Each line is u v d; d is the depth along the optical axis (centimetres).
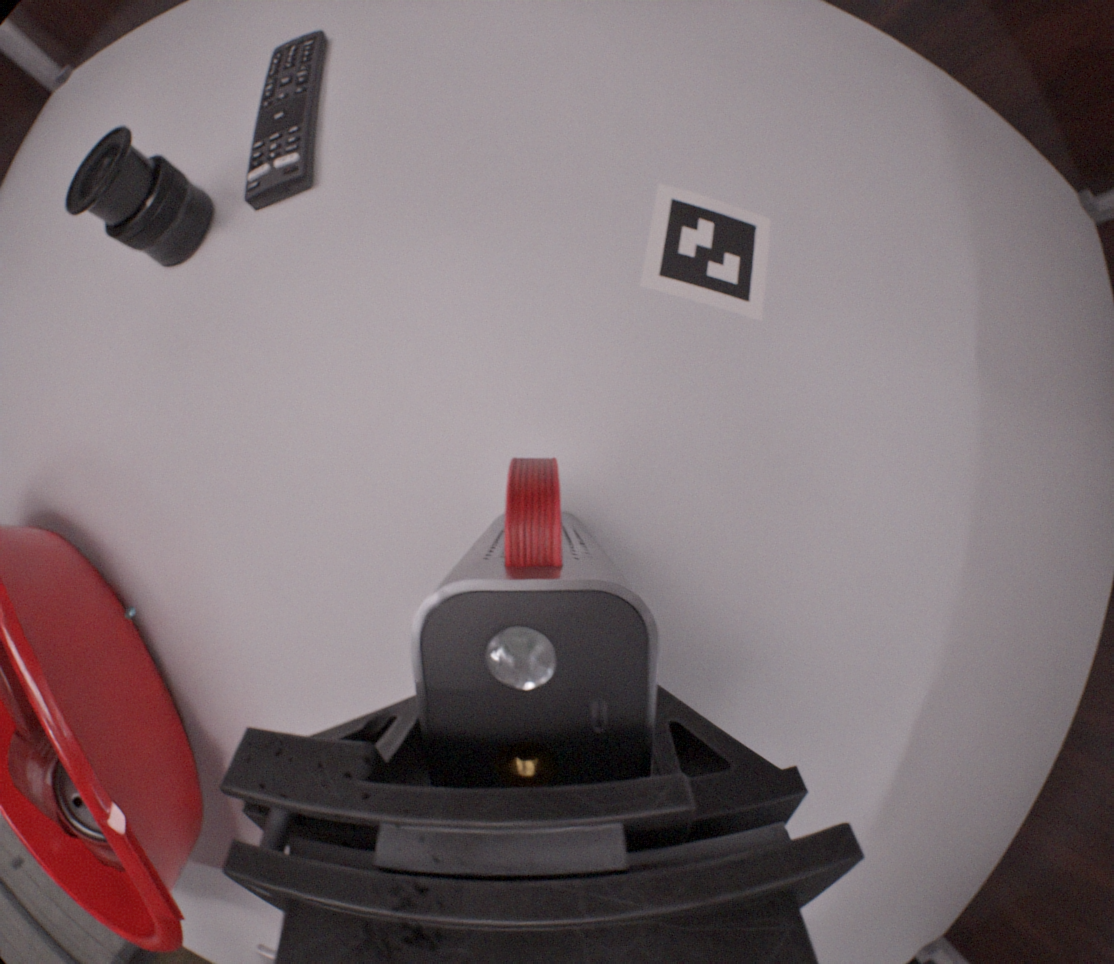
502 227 23.6
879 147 26.1
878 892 30.7
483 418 24.1
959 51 22.4
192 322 21.6
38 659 9.6
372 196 22.6
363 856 5.5
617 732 9.6
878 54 25.9
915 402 27.1
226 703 23.0
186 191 17.2
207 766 22.9
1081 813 24.8
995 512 28.7
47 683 9.6
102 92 15.9
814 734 27.5
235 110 20.3
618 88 23.8
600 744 9.5
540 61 23.0
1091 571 32.0
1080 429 30.4
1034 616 30.4
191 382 21.8
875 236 26.2
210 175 20.7
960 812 31.3
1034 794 34.2
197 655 22.6
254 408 22.6
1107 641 32.0
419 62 22.0
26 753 12.0
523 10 22.5
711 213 24.9
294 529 23.2
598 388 24.7
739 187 25.0
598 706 9.6
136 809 12.9
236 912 23.2
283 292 22.3
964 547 28.3
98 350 20.3
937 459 27.6
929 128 26.7
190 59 18.4
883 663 27.9
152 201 14.7
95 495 21.0
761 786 8.4
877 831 29.5
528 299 24.1
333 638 23.8
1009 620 29.8
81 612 15.9
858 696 27.8
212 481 22.4
